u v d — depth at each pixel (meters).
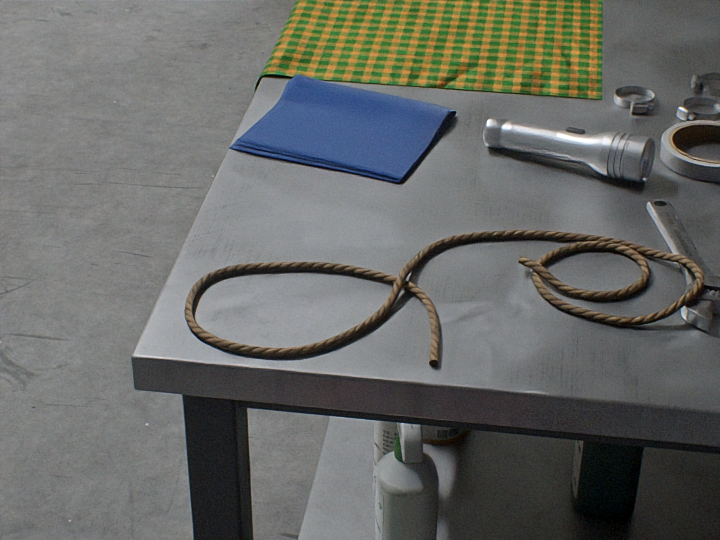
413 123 1.418
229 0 3.901
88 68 3.528
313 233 1.262
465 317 1.154
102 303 2.664
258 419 2.379
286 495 2.222
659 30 1.643
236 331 1.136
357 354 1.111
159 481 2.247
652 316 1.140
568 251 1.232
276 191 1.325
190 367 1.105
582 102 1.485
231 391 1.112
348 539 1.858
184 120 3.295
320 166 1.364
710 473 1.971
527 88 1.510
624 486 1.857
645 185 1.338
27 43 3.652
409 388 1.085
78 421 2.371
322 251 1.237
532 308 1.166
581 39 1.617
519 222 1.280
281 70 1.538
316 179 1.344
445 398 1.085
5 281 2.724
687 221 1.284
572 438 1.139
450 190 1.328
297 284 1.193
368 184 1.337
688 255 1.216
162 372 1.112
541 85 1.517
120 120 3.293
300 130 1.416
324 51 1.586
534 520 1.890
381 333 1.135
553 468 1.978
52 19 3.783
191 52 3.612
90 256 2.801
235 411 1.165
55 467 2.274
